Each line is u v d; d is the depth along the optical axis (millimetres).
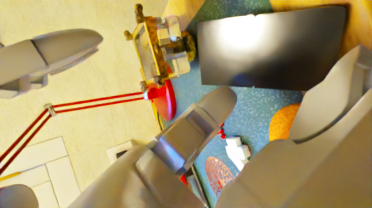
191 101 394
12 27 608
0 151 561
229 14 227
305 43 135
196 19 291
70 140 624
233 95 143
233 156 286
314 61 136
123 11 737
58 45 98
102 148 654
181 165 108
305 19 129
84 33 103
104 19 709
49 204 591
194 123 142
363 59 52
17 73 92
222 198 126
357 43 130
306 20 129
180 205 68
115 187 55
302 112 50
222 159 349
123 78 706
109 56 699
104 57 692
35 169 590
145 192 60
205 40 170
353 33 131
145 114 718
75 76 652
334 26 123
